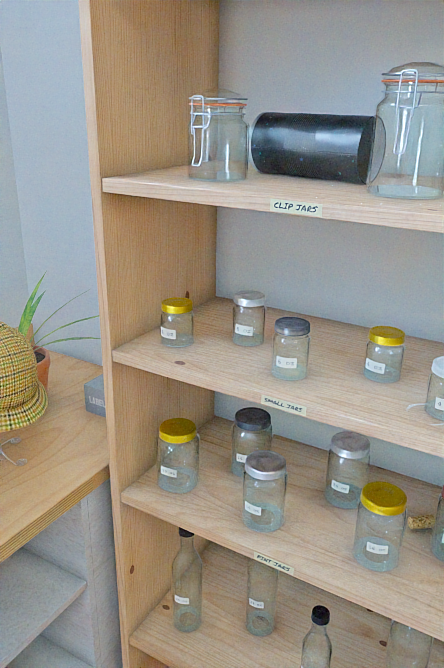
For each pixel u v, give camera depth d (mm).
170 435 1132
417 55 978
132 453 1179
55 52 1380
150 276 1109
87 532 1215
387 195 823
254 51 1116
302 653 1153
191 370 981
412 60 984
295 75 1091
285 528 1082
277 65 1102
